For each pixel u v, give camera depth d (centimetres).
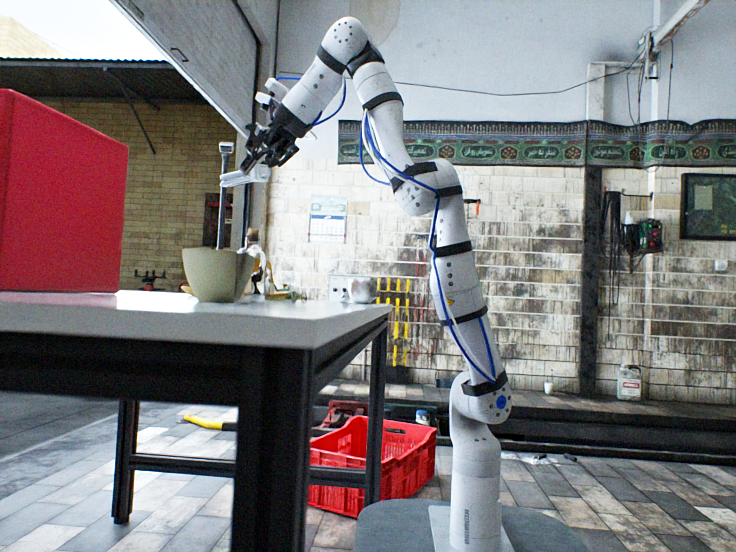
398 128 91.7
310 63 506.8
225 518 176.0
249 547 36.9
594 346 467.0
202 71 370.1
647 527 185.8
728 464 266.9
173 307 44.0
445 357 481.7
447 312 94.6
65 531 161.1
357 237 493.0
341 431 229.3
